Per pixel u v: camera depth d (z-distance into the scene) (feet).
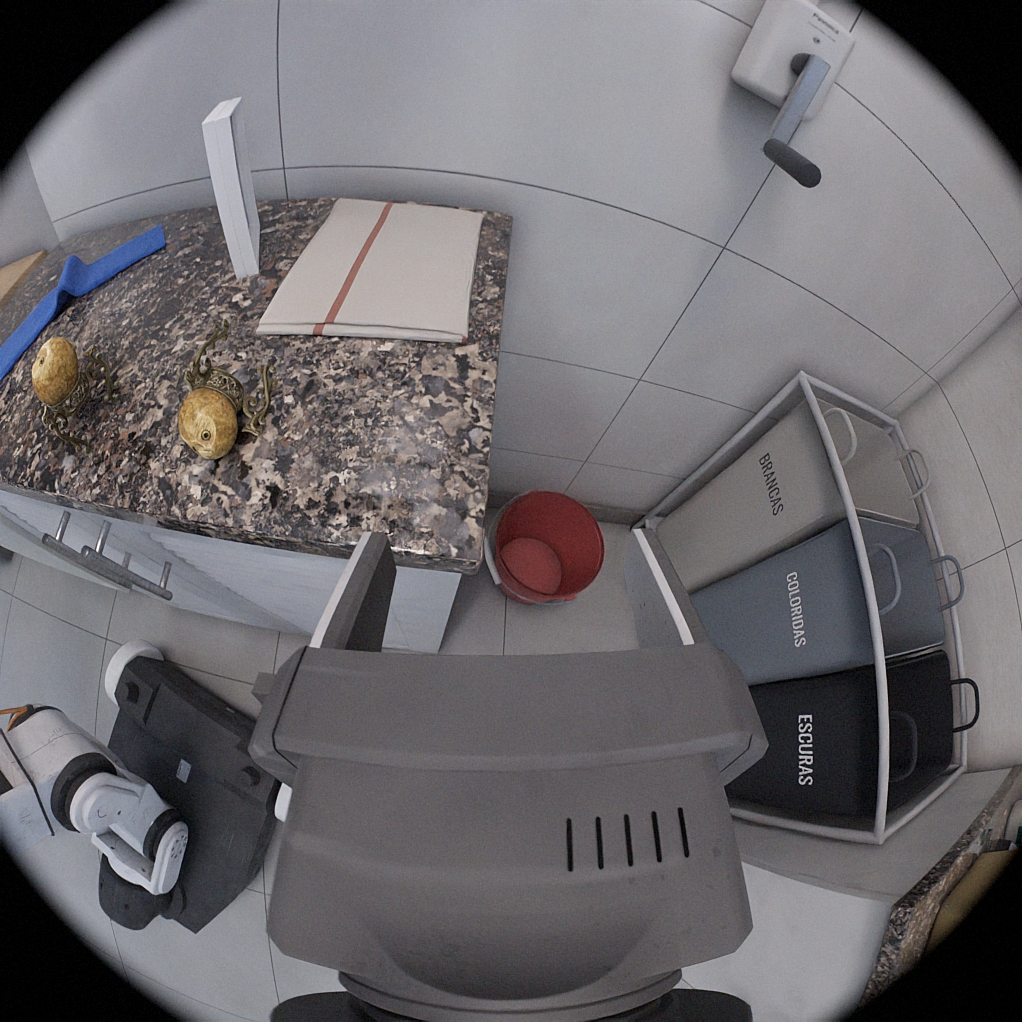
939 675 1.510
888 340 1.667
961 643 1.486
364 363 0.932
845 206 1.084
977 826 0.542
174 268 0.982
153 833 1.313
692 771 0.195
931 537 1.890
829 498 1.818
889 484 2.193
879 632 1.320
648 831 0.169
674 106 0.933
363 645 0.356
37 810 0.517
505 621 3.539
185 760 1.972
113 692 1.966
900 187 0.868
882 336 1.658
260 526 0.717
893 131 0.655
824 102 0.704
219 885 1.610
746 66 0.643
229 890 1.616
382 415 0.878
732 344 1.989
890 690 1.873
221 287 0.970
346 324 0.953
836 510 1.799
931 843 0.678
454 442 0.884
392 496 0.803
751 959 0.868
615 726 0.217
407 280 1.071
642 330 1.994
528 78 0.905
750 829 1.647
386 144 1.136
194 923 1.341
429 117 1.046
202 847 1.721
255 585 1.504
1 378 0.634
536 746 0.209
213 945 1.526
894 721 1.753
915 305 1.384
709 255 1.521
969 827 0.578
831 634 1.664
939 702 1.445
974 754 1.093
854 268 1.350
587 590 3.813
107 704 2.300
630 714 0.223
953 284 1.146
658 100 0.924
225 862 1.725
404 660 0.256
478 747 0.208
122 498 0.658
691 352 2.091
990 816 0.531
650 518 3.846
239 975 1.423
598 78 0.881
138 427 0.733
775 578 2.177
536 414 2.713
